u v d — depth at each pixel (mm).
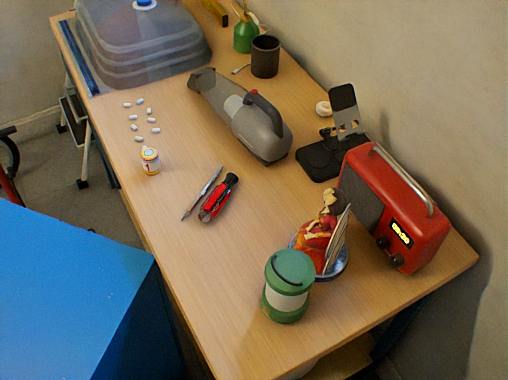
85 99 1255
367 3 1048
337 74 1269
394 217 878
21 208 1117
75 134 2096
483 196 946
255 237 996
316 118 1240
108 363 939
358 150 955
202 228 1005
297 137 1191
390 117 1134
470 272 1064
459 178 993
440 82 941
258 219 1026
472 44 829
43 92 2259
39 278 999
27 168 2262
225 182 1044
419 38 946
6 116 2238
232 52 1414
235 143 1168
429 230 836
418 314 1332
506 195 887
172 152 1141
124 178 1083
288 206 1051
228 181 1049
